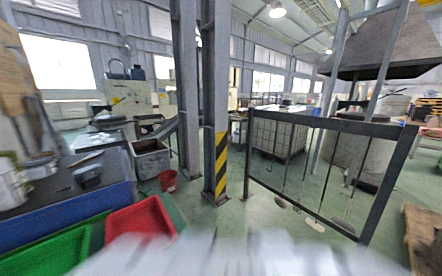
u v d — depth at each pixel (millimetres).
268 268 57
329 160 2873
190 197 1916
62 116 5128
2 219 483
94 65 5329
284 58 13921
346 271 56
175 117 2906
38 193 606
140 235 565
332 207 1764
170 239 546
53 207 549
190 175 2308
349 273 55
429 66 1898
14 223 493
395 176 812
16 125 846
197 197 1917
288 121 1270
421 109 6390
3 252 492
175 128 2498
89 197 616
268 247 77
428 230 1322
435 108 7601
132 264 59
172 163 2825
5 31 901
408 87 12337
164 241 543
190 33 1795
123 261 61
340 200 1880
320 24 6442
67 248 517
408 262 1194
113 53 5711
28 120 992
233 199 1885
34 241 515
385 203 862
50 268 458
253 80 11639
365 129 890
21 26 4153
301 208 1305
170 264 58
